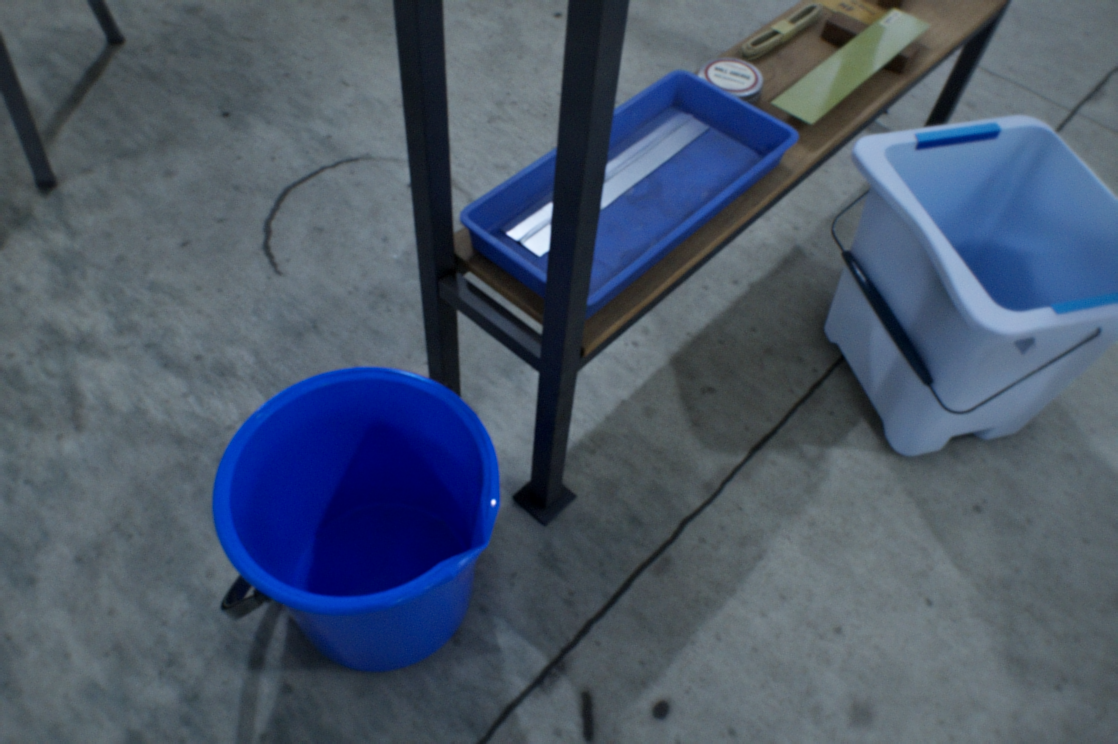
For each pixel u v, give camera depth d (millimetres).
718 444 1204
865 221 1141
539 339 915
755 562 1101
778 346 1314
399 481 1079
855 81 1143
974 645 1049
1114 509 1171
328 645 932
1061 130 1667
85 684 975
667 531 1121
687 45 1779
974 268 1284
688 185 1044
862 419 1241
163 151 1513
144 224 1405
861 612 1068
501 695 989
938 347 1045
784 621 1056
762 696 1002
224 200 1447
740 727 980
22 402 1193
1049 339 935
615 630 1040
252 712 966
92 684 976
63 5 1762
